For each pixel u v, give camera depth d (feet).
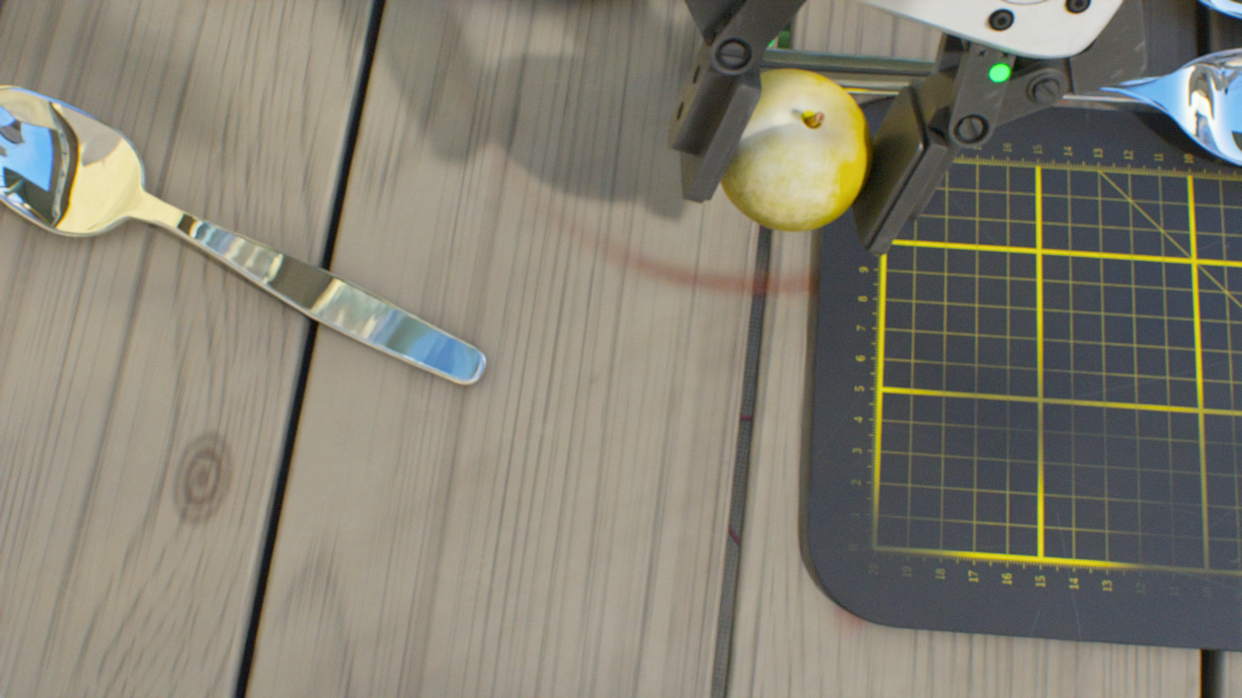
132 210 1.583
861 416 1.482
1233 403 1.465
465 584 1.457
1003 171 1.564
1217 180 1.547
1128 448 1.456
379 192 1.607
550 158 1.610
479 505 1.484
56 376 1.558
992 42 1.158
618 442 1.498
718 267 1.556
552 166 1.606
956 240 1.540
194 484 1.509
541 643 1.434
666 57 1.644
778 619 1.431
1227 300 1.502
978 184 1.561
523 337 1.542
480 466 1.497
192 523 1.495
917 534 1.439
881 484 1.458
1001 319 1.509
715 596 1.441
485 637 1.439
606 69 1.643
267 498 1.503
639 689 1.414
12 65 1.693
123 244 1.606
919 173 1.261
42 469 1.524
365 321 1.543
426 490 1.492
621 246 1.570
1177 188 1.547
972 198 1.555
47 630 1.466
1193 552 1.417
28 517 1.507
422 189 1.606
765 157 1.281
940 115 1.252
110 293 1.587
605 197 1.590
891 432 1.475
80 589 1.478
